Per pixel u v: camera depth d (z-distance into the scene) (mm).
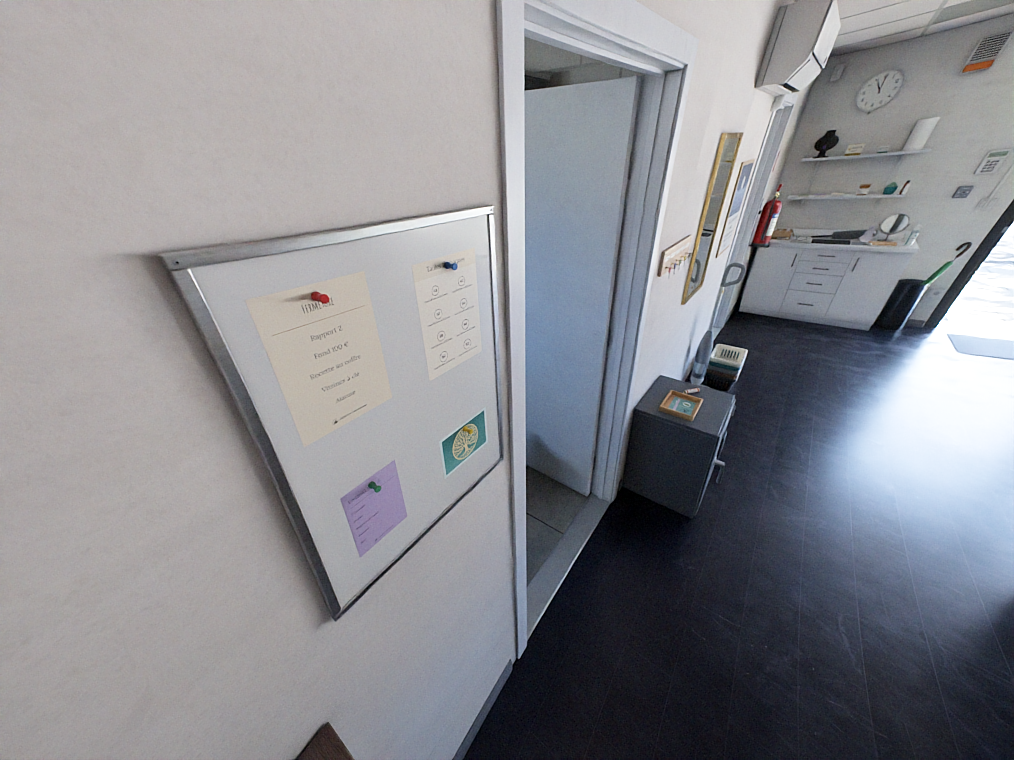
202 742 568
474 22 583
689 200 1801
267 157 418
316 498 574
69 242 336
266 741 658
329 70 445
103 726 469
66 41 317
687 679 1565
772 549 2039
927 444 2739
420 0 510
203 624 512
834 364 3685
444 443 788
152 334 386
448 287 670
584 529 2132
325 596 643
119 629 445
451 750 1308
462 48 576
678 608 1783
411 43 513
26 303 330
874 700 1551
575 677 1565
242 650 568
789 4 1975
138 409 395
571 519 2193
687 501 2156
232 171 399
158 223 369
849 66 3905
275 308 453
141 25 340
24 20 305
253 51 392
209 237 398
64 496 378
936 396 3223
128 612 446
